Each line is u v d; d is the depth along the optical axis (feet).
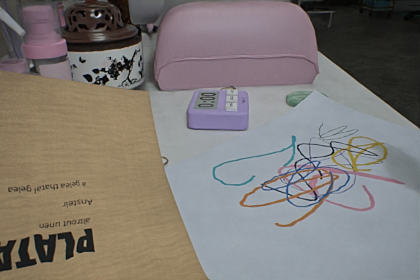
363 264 0.733
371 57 11.917
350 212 0.876
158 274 0.694
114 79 1.485
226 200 0.920
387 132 1.257
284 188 0.965
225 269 0.724
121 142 0.872
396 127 1.288
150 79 1.791
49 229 0.714
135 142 0.892
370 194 0.938
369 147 1.165
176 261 0.718
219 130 1.288
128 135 0.890
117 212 0.784
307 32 1.620
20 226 0.697
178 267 0.708
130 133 0.896
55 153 0.781
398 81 9.792
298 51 1.634
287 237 0.802
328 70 1.902
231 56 1.606
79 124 0.833
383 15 19.099
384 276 0.706
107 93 0.903
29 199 0.725
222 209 0.889
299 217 0.861
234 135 1.253
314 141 1.203
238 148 1.168
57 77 1.292
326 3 23.244
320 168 1.050
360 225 0.835
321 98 1.452
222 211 0.882
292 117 1.370
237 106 1.310
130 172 0.850
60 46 1.271
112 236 0.743
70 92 0.847
